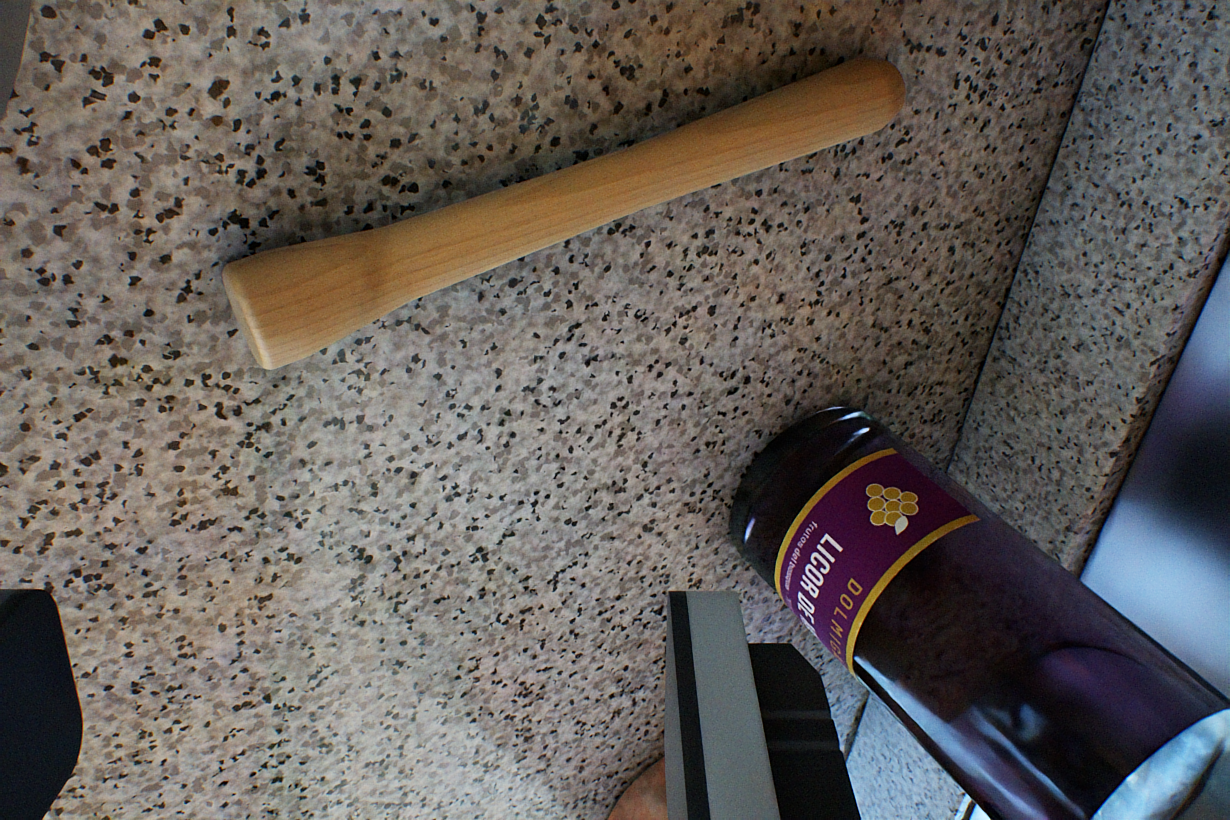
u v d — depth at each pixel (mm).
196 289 279
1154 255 391
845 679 558
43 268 258
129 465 296
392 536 356
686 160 309
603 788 499
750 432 418
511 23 283
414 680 397
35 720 109
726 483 427
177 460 302
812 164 361
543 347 345
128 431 290
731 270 368
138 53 244
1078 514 440
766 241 369
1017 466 462
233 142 264
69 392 277
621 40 302
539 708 443
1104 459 425
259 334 264
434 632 389
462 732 427
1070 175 414
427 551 367
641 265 348
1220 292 385
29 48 233
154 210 263
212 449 306
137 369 283
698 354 381
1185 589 419
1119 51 388
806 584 397
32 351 267
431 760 426
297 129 270
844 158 367
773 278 380
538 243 297
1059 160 417
